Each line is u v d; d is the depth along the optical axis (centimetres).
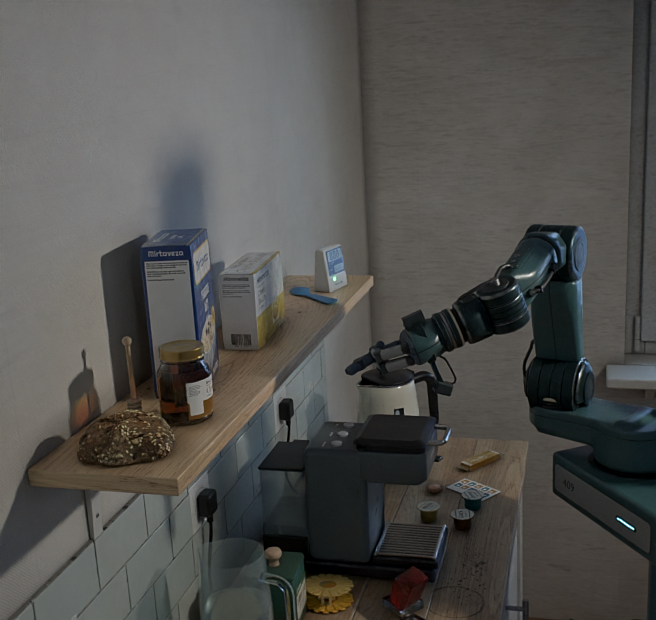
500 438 290.7
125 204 135.5
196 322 130.6
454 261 280.3
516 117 265.4
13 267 109.2
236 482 178.6
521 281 139.9
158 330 131.1
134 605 138.3
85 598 124.6
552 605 300.5
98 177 127.9
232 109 175.5
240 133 179.8
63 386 120.1
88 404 126.2
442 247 280.2
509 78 263.3
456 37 264.1
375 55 271.0
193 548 159.1
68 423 121.4
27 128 111.5
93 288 127.0
